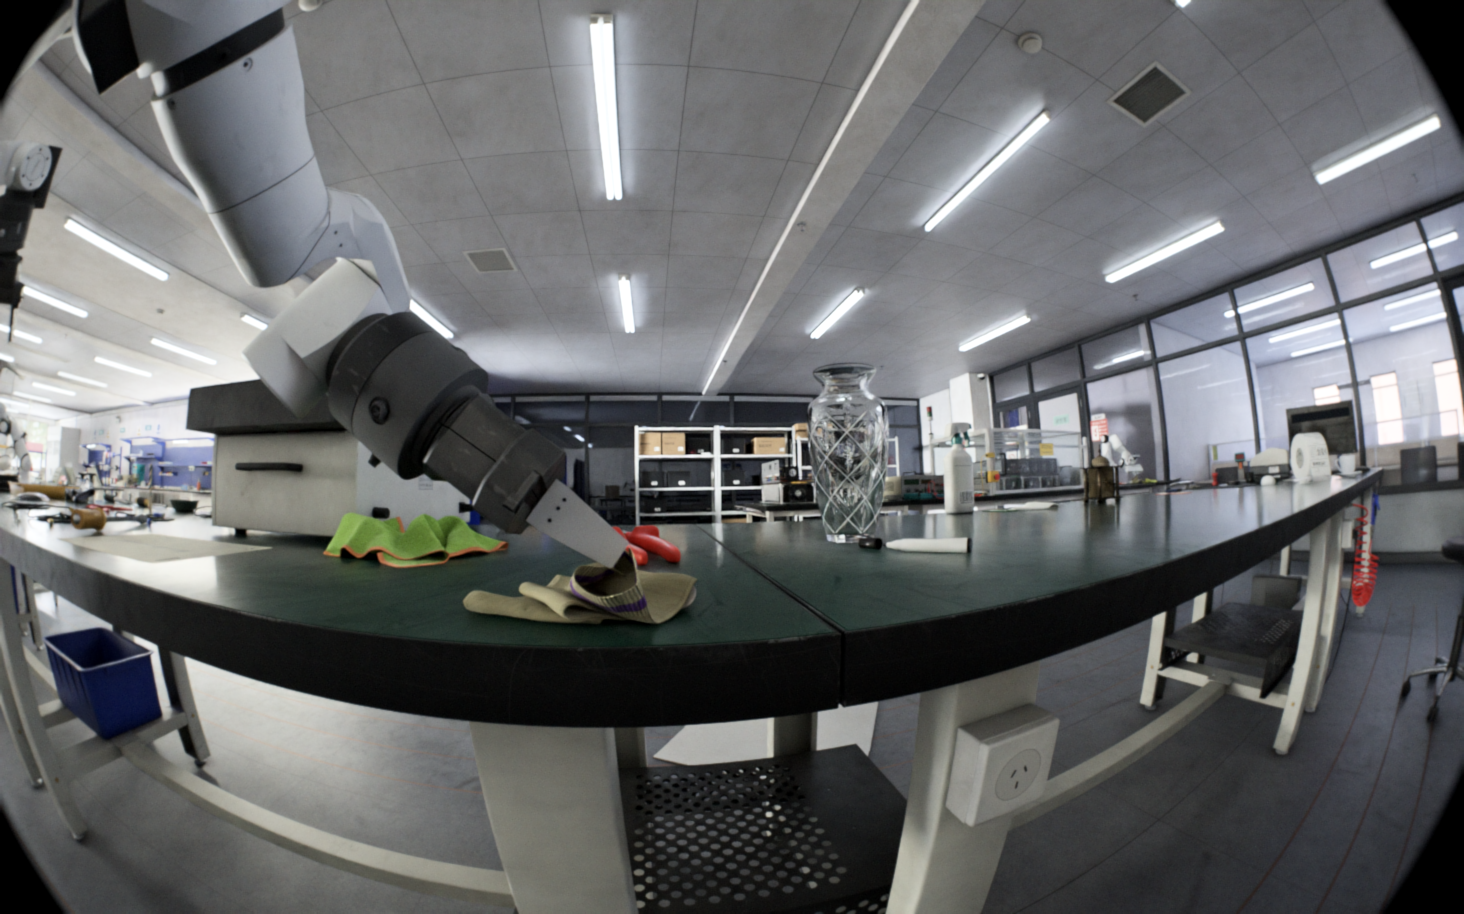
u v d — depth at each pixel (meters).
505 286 3.635
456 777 1.049
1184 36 0.755
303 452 0.518
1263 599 1.279
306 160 0.137
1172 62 0.925
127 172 0.776
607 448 9.685
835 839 0.549
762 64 1.552
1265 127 0.911
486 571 0.406
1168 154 1.506
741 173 2.366
